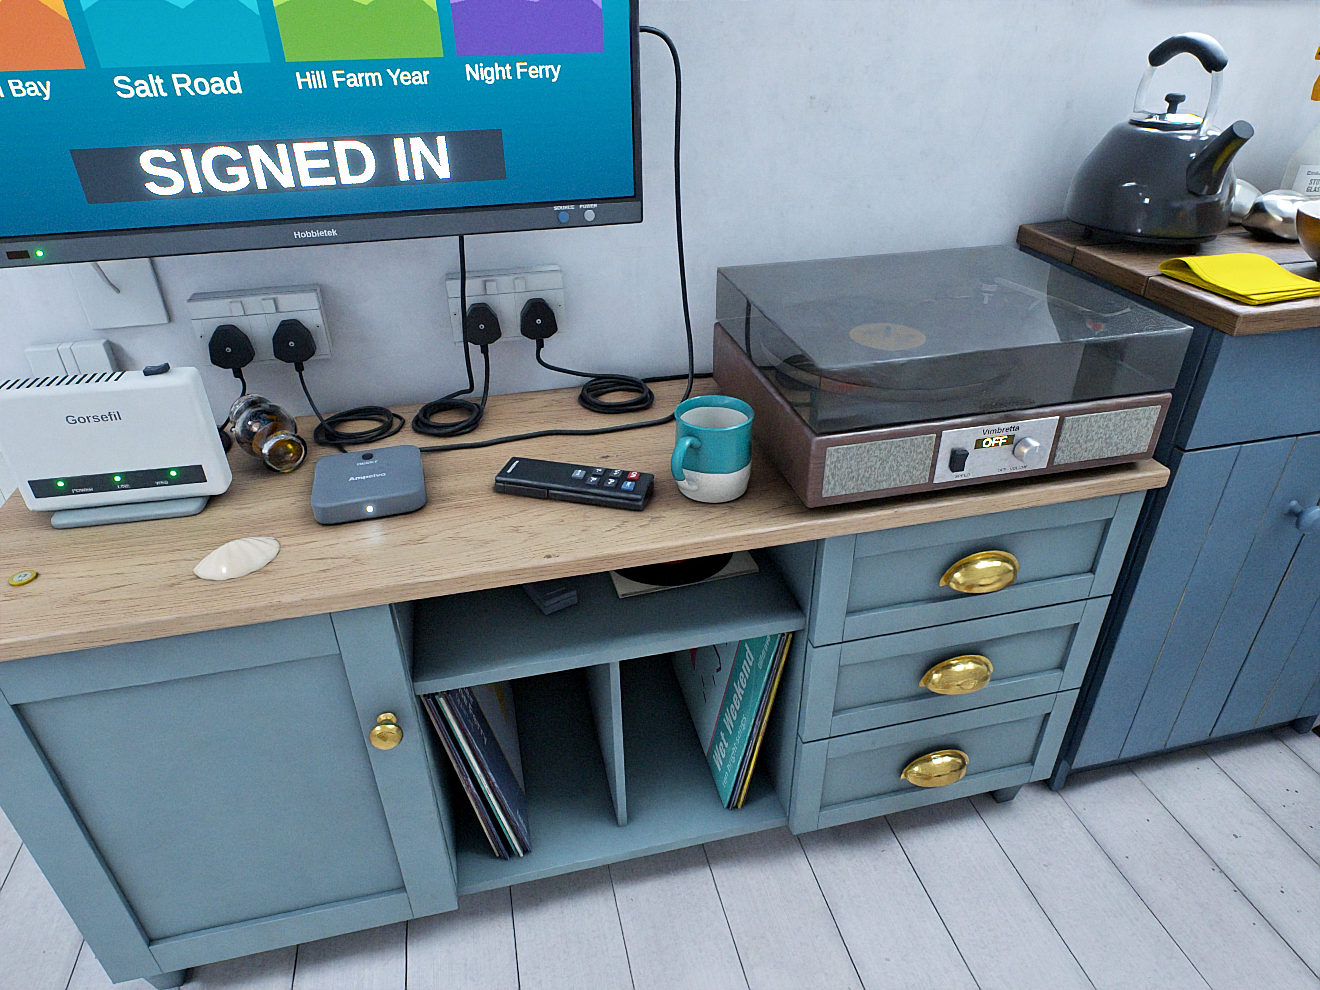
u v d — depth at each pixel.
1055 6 1.083
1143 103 1.114
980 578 0.955
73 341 1.012
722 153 1.079
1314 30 1.184
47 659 0.758
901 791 1.176
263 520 0.887
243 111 0.835
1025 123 1.154
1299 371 0.966
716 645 1.231
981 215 1.208
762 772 1.231
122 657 0.775
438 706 0.969
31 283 0.970
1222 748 1.396
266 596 0.776
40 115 0.798
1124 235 1.072
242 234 0.891
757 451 1.005
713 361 1.138
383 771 0.921
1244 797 1.312
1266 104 1.225
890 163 1.138
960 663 1.046
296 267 1.029
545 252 1.090
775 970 1.091
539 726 1.313
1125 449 0.929
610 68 0.893
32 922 1.157
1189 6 1.124
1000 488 0.926
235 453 1.016
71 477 0.868
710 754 1.237
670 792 1.203
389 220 0.918
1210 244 1.105
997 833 1.262
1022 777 1.218
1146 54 1.144
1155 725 1.265
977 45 1.085
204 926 0.990
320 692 0.857
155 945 0.977
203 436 0.873
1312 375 0.974
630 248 1.114
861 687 1.048
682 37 1.000
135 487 0.886
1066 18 1.094
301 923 1.015
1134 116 1.063
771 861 1.227
